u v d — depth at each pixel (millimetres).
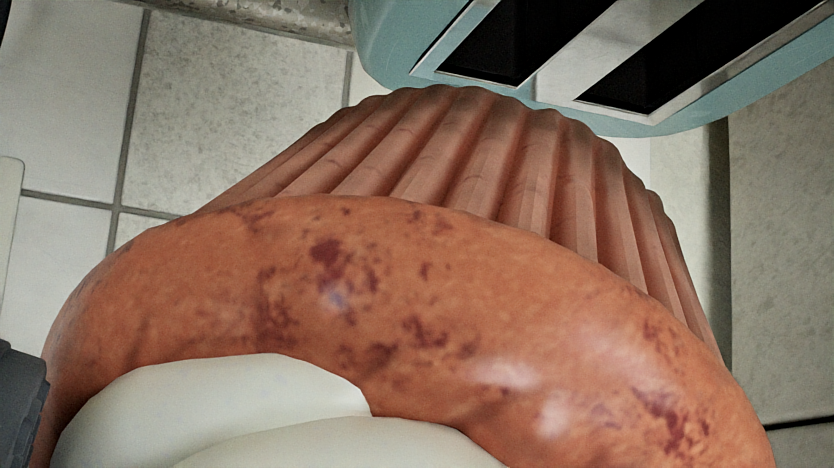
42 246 499
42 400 88
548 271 85
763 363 561
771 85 391
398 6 355
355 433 80
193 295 88
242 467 79
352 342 82
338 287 83
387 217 86
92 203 516
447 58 403
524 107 124
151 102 535
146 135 530
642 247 108
